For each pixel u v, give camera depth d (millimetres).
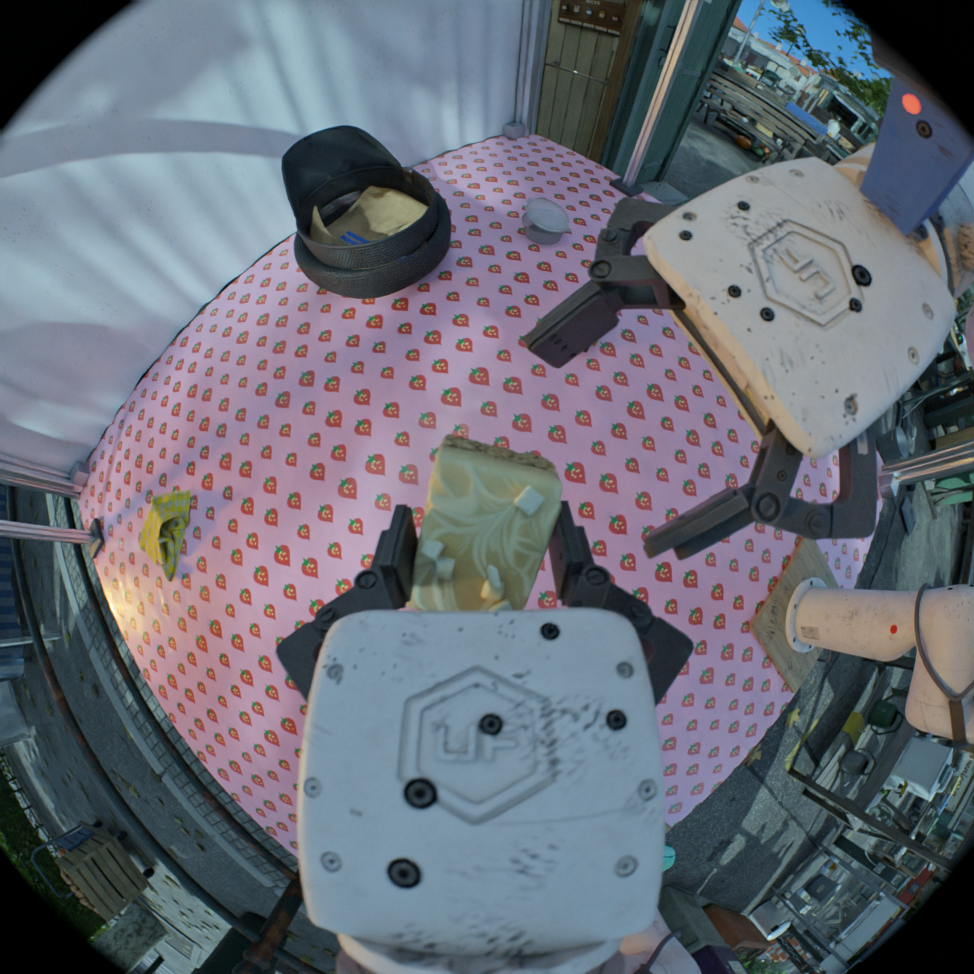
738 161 1984
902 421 1449
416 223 342
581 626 94
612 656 86
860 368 56
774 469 85
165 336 431
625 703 74
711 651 379
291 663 103
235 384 433
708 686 370
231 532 397
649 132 362
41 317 176
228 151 256
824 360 62
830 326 60
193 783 485
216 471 411
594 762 62
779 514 84
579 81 945
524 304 456
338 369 436
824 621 306
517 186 511
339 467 414
